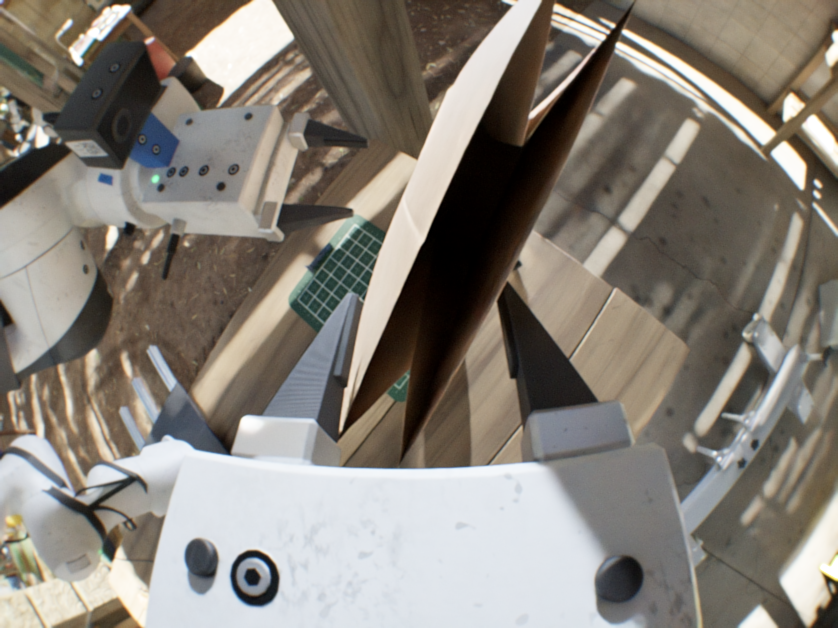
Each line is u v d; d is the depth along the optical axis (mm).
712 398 1085
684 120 1312
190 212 184
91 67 94
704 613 833
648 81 1386
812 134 853
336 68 573
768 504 893
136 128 136
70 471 1673
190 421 574
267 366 591
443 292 207
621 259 1269
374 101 651
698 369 1123
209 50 2168
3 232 102
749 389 1046
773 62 951
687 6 1128
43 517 197
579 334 507
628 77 1410
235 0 2360
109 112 106
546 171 91
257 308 616
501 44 67
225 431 584
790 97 921
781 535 818
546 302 525
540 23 55
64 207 153
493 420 507
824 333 943
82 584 635
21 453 224
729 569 868
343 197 625
